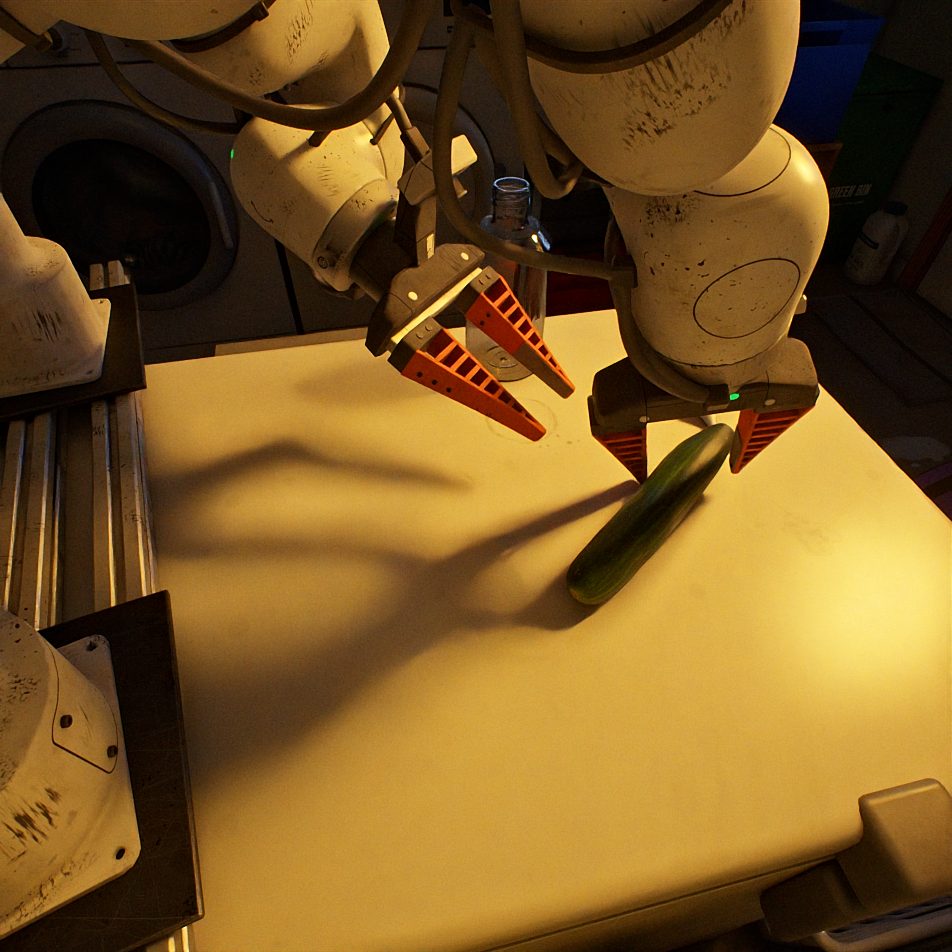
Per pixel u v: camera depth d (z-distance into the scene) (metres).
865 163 2.158
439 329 0.391
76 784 0.262
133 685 0.329
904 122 2.078
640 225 0.254
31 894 0.256
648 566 0.427
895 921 0.802
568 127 0.193
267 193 0.379
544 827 0.316
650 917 0.389
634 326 0.298
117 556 0.400
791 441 0.515
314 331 1.892
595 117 0.180
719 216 0.228
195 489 0.474
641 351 0.295
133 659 0.339
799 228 0.229
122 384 0.504
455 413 0.537
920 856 0.305
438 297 0.412
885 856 0.309
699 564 0.429
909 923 0.762
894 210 2.159
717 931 0.793
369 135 0.402
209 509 0.461
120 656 0.340
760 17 0.159
